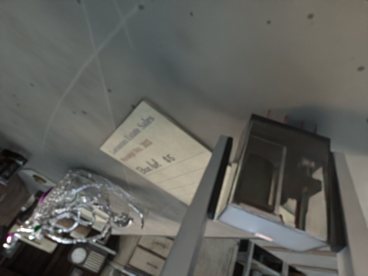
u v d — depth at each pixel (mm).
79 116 145
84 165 227
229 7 60
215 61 76
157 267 1815
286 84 72
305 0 53
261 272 2746
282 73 70
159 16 70
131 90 104
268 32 62
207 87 86
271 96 78
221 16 63
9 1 88
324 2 52
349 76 63
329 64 62
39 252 2014
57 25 89
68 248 2132
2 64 129
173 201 211
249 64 72
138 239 1839
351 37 55
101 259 1916
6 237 1937
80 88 119
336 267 852
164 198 214
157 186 195
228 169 125
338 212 59
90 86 114
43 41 100
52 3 81
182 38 73
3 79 144
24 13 90
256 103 83
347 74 63
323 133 82
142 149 145
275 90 76
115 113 126
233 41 68
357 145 81
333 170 68
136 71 93
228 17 63
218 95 87
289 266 2972
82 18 82
